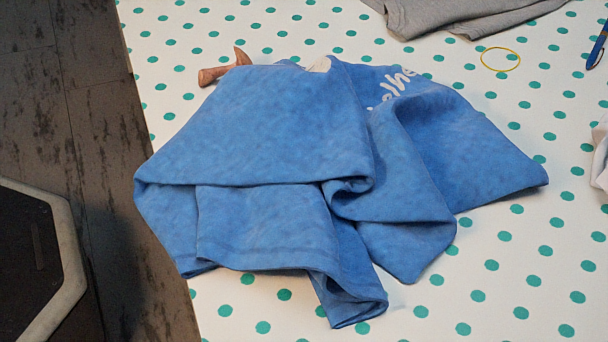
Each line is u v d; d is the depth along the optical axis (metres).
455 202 0.678
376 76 0.769
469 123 0.725
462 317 0.606
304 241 0.608
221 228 0.642
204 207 0.660
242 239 0.641
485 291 0.622
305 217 0.628
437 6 0.863
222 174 0.679
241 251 0.634
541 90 0.792
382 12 0.892
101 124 1.897
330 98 0.701
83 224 1.675
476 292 0.622
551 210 0.680
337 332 0.599
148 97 0.799
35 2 2.270
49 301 1.220
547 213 0.678
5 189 1.389
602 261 0.641
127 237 1.647
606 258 0.643
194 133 0.707
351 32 0.870
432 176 0.687
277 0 0.917
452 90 0.746
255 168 0.671
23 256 1.282
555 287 0.624
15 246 1.297
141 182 0.701
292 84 0.698
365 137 0.681
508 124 0.758
